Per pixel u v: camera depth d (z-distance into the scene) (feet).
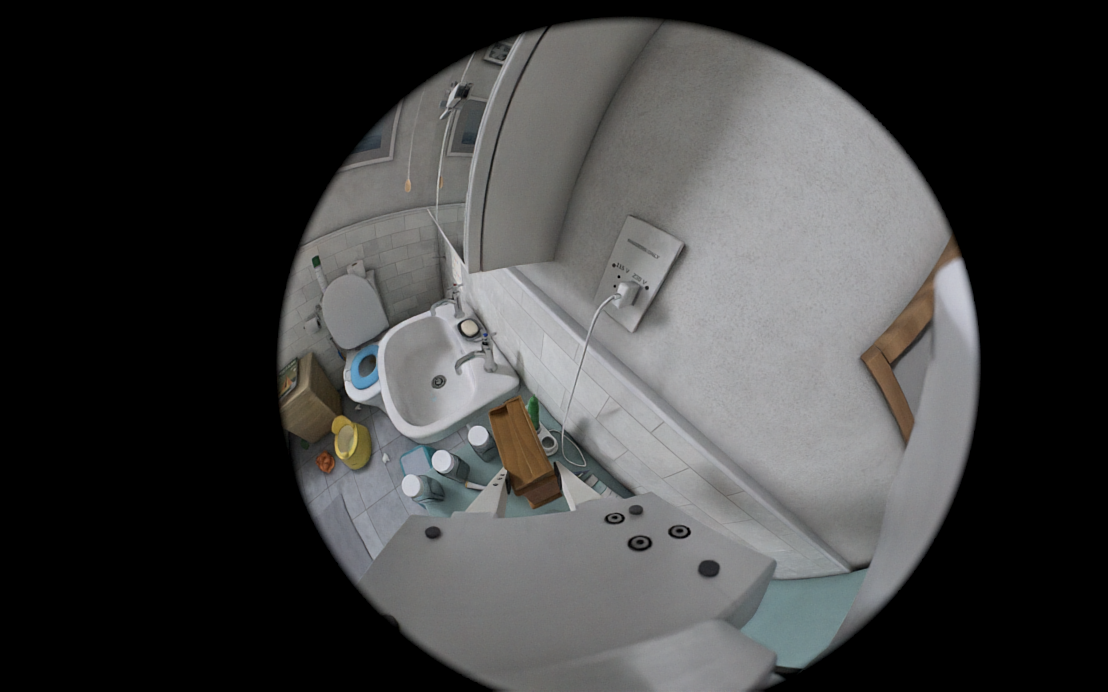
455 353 2.099
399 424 1.024
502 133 0.323
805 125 0.177
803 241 0.414
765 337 0.632
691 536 0.167
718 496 1.036
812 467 0.669
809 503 0.728
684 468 1.096
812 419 0.614
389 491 1.675
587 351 1.127
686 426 0.985
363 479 1.379
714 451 0.944
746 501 0.919
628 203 0.681
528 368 1.745
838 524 0.615
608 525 0.199
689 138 0.416
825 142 0.176
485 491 0.286
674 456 1.097
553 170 0.606
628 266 0.799
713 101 0.275
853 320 0.402
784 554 0.903
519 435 0.465
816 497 0.690
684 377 0.919
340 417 1.281
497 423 0.496
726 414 0.865
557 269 1.083
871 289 0.321
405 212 1.621
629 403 1.114
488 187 0.474
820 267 0.415
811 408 0.605
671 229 0.651
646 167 0.559
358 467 1.401
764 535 0.947
